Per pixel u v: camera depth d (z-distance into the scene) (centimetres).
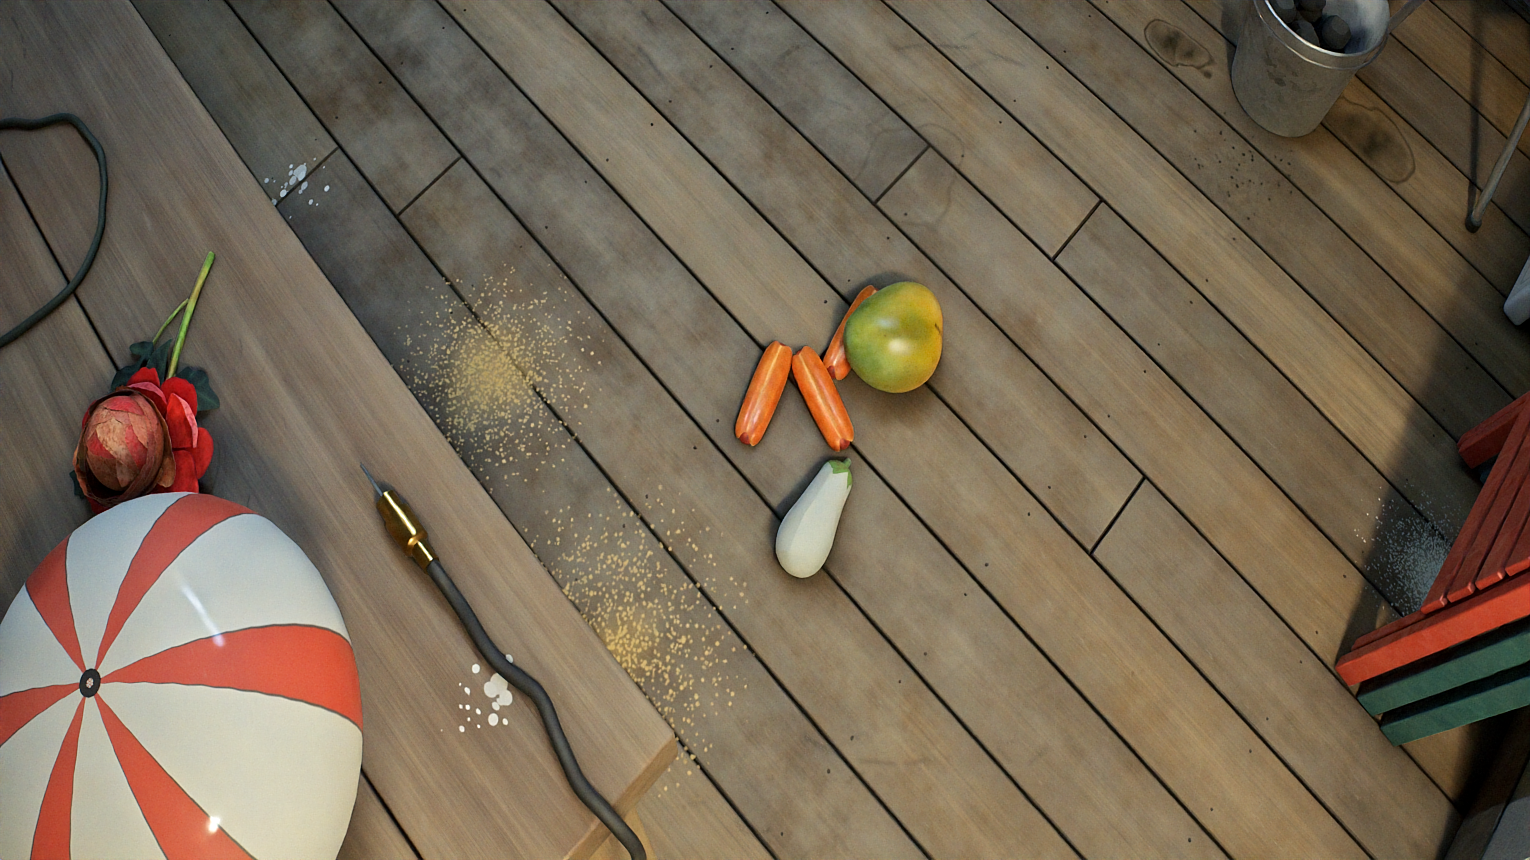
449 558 70.2
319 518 71.0
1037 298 179.3
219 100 192.9
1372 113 195.6
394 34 198.3
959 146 189.9
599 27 198.7
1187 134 192.3
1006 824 149.4
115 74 84.7
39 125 82.4
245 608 52.8
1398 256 184.1
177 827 48.3
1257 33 181.5
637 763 65.8
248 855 49.9
